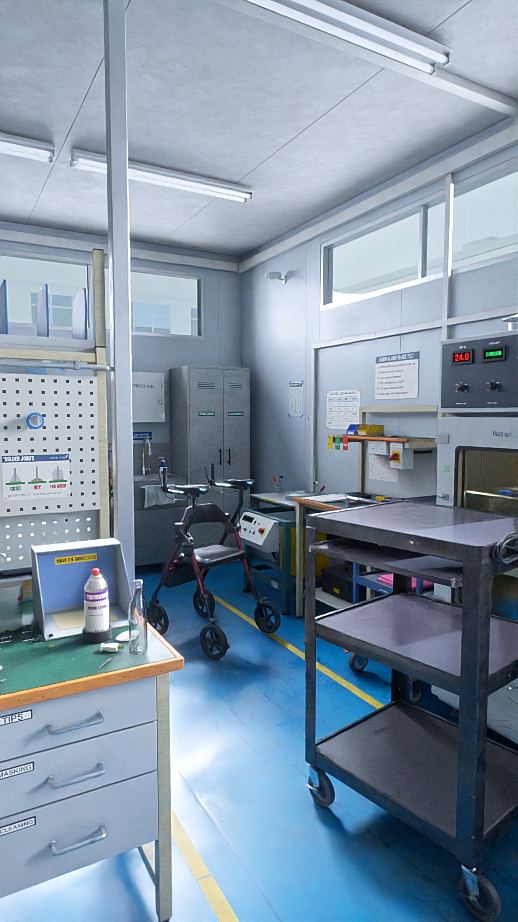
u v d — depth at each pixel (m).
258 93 2.855
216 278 5.706
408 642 1.876
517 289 3.079
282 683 3.027
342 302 4.406
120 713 1.455
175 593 4.552
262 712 2.732
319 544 1.989
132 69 2.658
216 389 5.298
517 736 2.287
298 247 4.896
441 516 2.025
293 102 2.937
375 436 3.743
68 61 2.598
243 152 3.497
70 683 1.353
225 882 1.739
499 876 1.762
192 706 2.788
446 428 2.545
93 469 1.993
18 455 1.871
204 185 3.840
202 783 2.205
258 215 4.601
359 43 2.346
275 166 3.694
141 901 1.670
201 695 2.897
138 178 3.703
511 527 1.825
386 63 2.537
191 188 3.880
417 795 1.842
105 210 4.492
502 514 2.057
